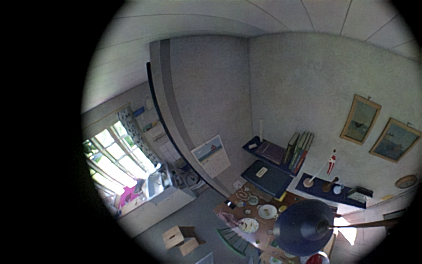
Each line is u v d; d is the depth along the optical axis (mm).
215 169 568
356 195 223
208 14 124
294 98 478
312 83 383
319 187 468
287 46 367
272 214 600
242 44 454
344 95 293
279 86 504
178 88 283
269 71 500
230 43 394
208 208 970
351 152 327
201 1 63
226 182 716
